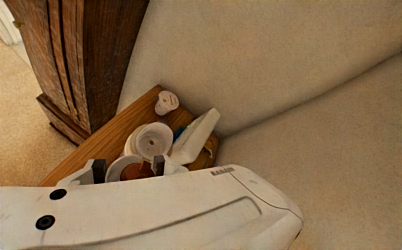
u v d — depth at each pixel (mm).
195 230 56
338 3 167
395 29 145
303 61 268
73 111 507
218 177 96
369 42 176
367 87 194
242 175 103
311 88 298
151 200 65
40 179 701
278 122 358
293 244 150
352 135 180
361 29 172
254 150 358
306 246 136
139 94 565
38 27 227
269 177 264
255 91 364
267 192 81
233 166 116
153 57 410
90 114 491
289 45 259
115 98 595
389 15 140
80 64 280
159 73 446
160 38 358
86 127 604
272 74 315
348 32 190
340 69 242
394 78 146
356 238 94
